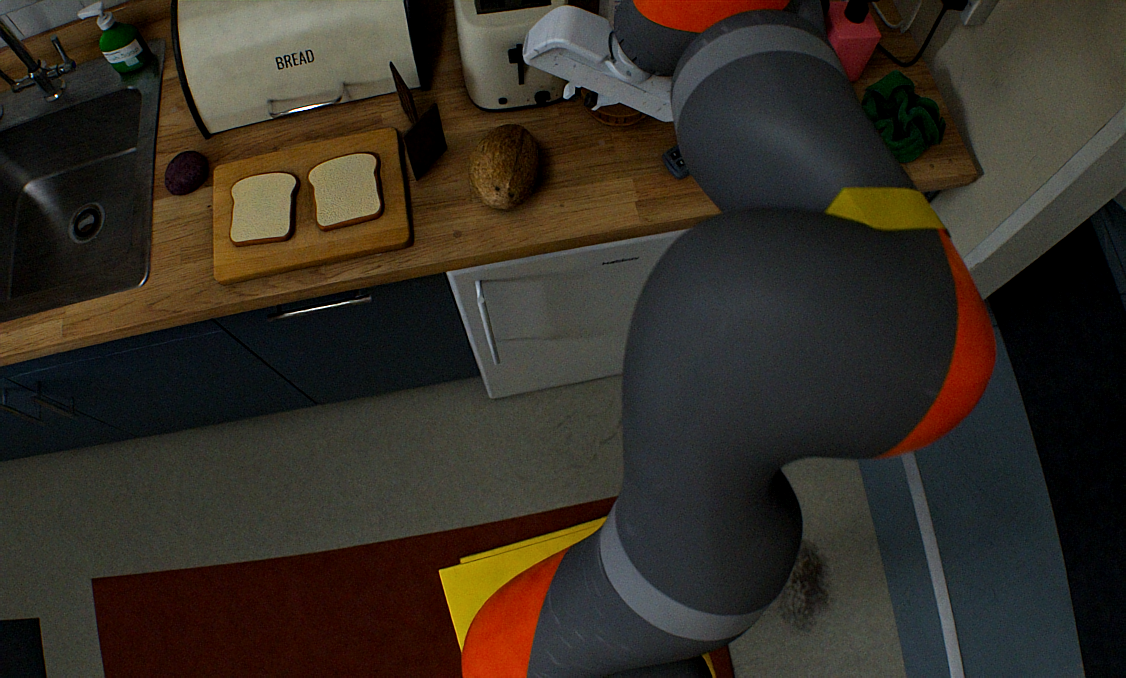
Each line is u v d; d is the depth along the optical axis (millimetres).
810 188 461
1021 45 969
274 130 1150
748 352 357
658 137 1151
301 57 1071
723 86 482
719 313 358
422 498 1865
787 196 474
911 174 1143
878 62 1215
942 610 1777
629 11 695
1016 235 1103
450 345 1559
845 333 352
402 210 1081
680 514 429
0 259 1223
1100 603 1764
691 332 366
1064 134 927
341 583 1787
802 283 352
